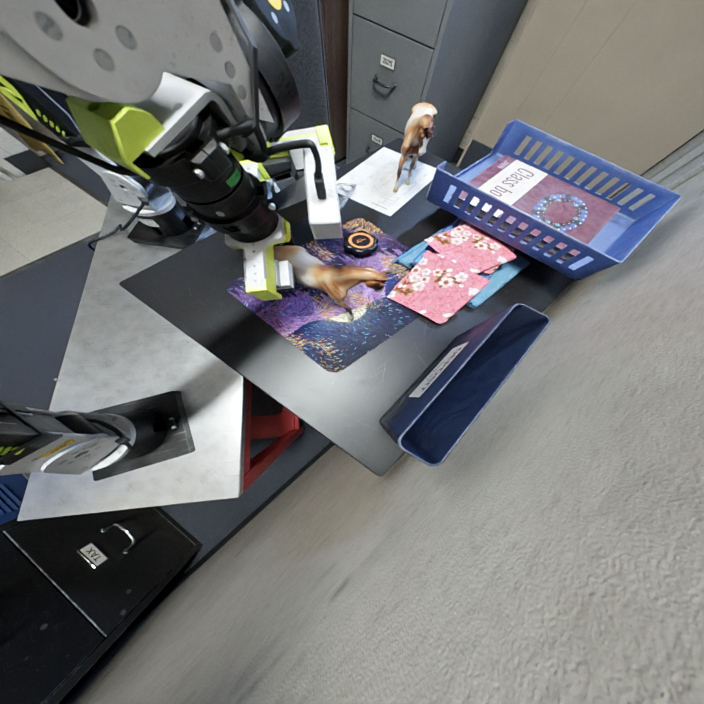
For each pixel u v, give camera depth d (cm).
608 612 9.6
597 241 42.4
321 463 78.9
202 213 18.4
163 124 12.5
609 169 41.1
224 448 39.1
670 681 7.6
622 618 9.2
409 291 41.6
